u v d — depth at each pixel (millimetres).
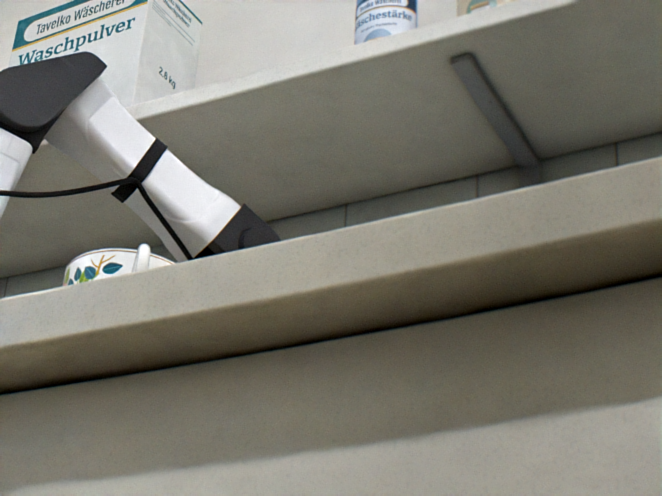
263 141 1551
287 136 1537
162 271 828
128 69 1689
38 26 1842
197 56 1792
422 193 1576
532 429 688
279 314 781
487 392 714
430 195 1568
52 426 863
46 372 876
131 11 1745
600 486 651
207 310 794
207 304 796
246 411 791
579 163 1480
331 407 762
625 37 1334
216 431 795
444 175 1551
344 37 1781
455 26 1376
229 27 1906
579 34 1342
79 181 1662
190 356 833
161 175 1409
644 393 664
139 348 834
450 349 740
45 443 859
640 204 676
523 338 719
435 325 754
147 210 1413
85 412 855
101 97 1419
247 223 1406
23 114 1359
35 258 1812
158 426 819
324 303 765
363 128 1507
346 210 1623
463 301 744
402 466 718
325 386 772
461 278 727
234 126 1537
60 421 862
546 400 692
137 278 835
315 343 792
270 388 791
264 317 786
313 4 1843
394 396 744
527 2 1341
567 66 1380
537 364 706
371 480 723
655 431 650
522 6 1342
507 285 726
